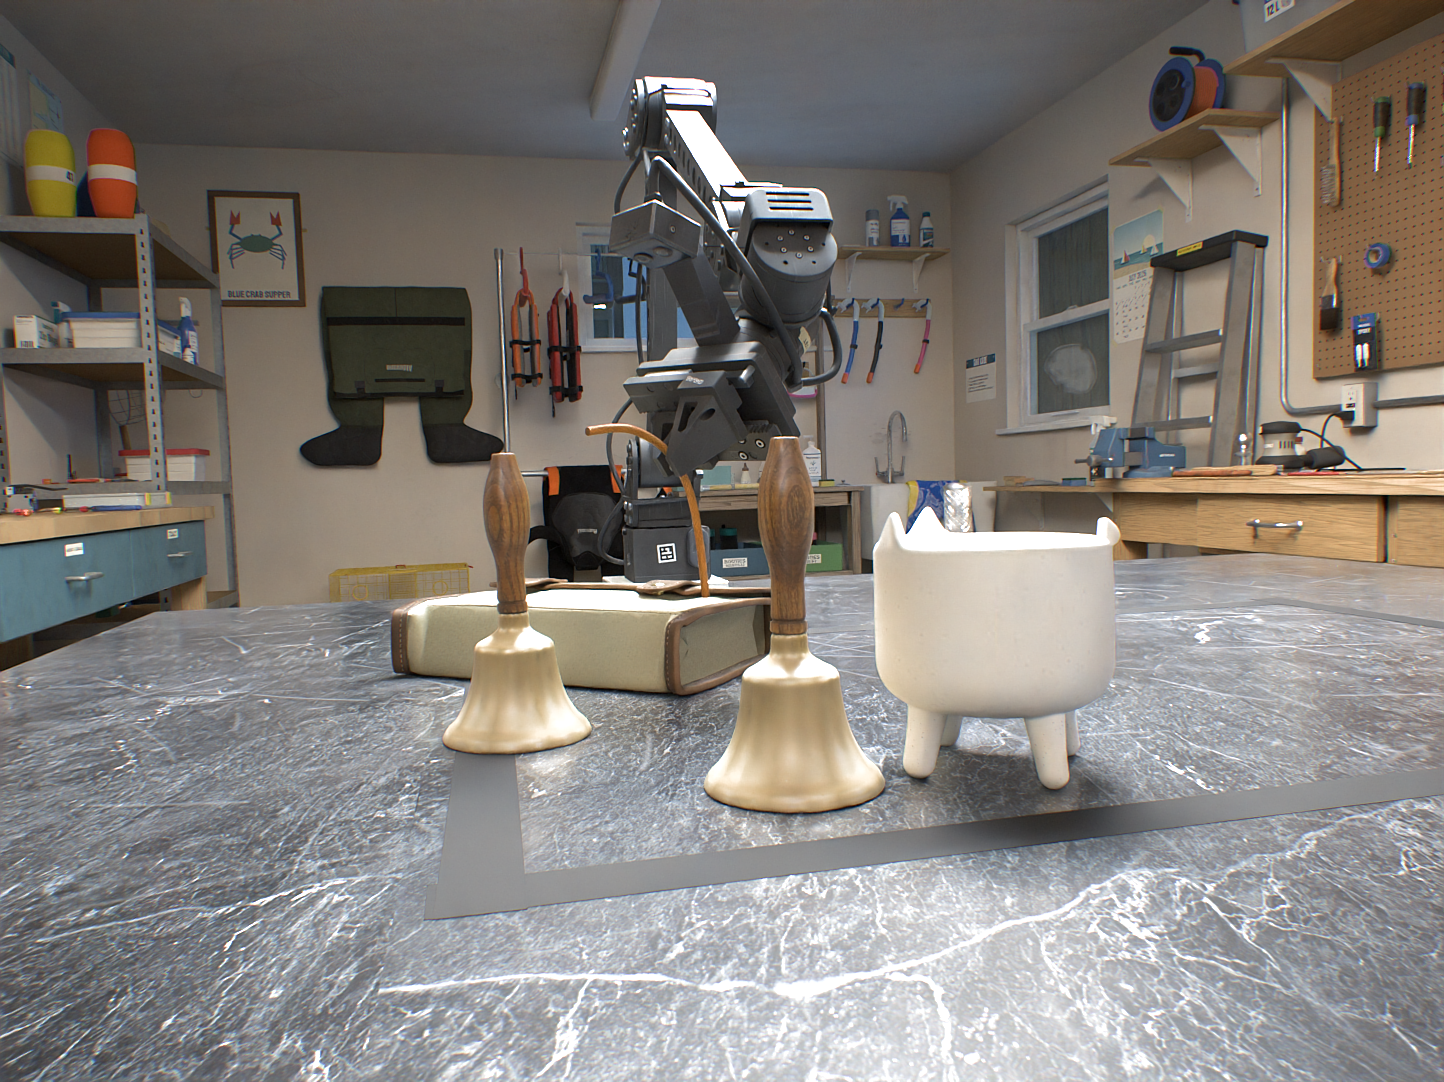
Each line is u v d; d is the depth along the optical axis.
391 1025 0.276
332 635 1.018
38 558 1.888
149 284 3.110
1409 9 2.582
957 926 0.325
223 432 4.007
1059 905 0.338
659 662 0.689
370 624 1.092
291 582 4.688
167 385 3.952
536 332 4.419
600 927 0.332
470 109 4.173
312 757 0.555
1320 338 2.993
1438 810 0.417
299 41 3.492
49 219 3.044
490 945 0.322
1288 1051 0.250
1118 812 0.426
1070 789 0.459
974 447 5.147
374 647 0.933
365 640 0.978
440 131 4.420
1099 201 4.209
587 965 0.306
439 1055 0.260
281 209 4.578
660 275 1.211
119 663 0.888
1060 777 0.455
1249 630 0.875
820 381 0.756
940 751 0.528
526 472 4.544
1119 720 0.580
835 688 0.464
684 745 0.556
